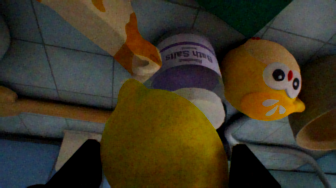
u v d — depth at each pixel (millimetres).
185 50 215
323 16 245
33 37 262
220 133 342
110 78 327
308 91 261
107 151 96
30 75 318
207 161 93
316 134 332
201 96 181
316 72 270
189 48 218
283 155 602
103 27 153
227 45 278
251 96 223
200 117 104
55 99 369
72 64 301
